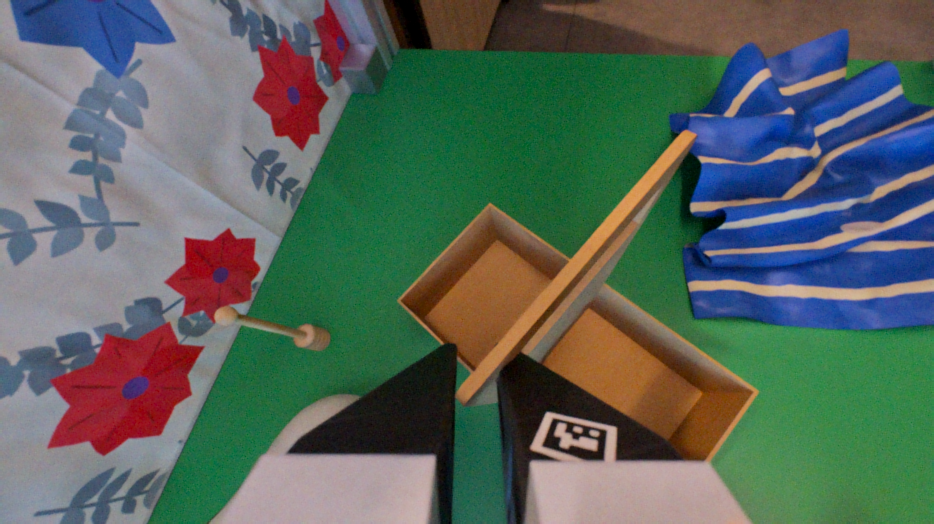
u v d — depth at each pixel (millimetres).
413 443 58
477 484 249
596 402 70
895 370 228
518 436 59
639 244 289
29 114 182
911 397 221
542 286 290
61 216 200
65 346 213
